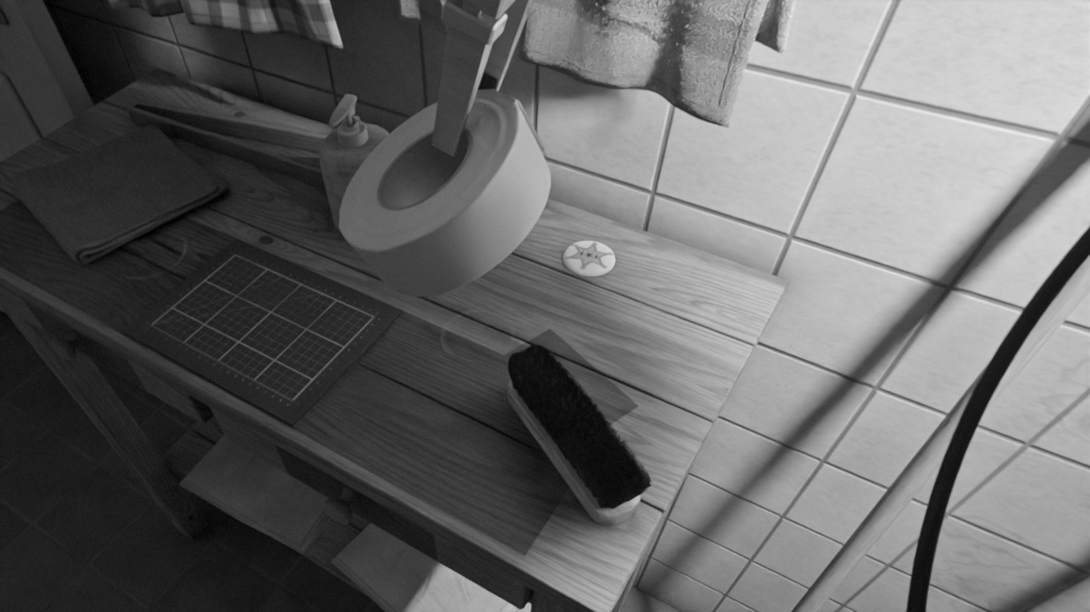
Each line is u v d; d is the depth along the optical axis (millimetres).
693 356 665
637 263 745
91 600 1485
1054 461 711
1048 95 508
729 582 1221
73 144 946
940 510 195
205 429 1433
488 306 719
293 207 835
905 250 643
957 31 510
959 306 652
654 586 1387
